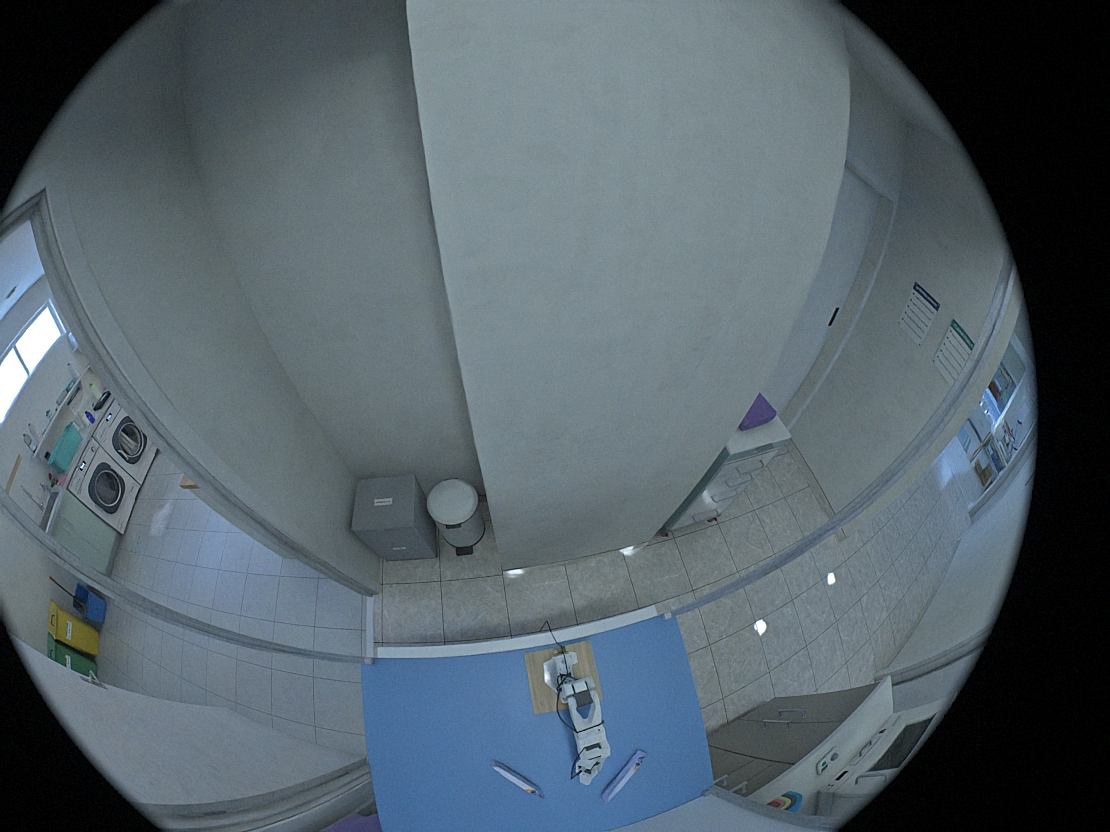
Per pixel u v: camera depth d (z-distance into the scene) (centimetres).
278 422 95.7
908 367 76.7
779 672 92.4
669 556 154.3
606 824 29.2
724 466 107.3
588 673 60.5
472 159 31.6
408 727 52.7
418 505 147.3
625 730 48.9
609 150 31.4
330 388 112.1
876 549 115.2
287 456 98.6
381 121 52.8
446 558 165.4
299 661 120.8
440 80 23.3
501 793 39.7
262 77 33.2
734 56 16.5
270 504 83.9
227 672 105.9
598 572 153.9
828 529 25.2
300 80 38.2
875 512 102.7
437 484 157.2
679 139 29.3
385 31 33.8
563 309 49.8
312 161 56.1
